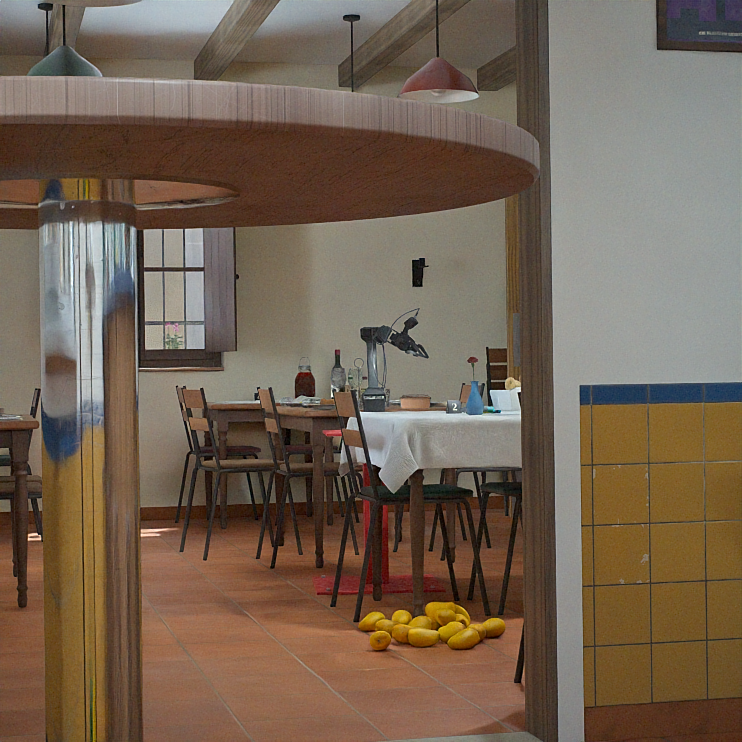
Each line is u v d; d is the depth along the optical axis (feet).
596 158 13.509
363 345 35.784
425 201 4.267
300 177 3.708
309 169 3.565
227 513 35.066
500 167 3.577
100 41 32.863
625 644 13.544
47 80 2.858
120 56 34.431
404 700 15.261
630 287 13.574
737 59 13.797
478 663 17.143
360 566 25.897
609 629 13.512
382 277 35.885
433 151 3.303
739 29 13.775
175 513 34.815
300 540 30.076
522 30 13.724
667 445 13.633
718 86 13.757
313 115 3.016
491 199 4.240
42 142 3.100
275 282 35.347
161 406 34.784
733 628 13.763
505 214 33.745
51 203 3.824
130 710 3.853
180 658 17.697
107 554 3.816
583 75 13.486
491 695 15.440
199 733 13.976
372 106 3.093
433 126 3.206
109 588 3.817
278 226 35.366
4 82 2.852
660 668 13.613
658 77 13.635
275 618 20.503
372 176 3.708
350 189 3.964
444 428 19.708
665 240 13.645
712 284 13.740
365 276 35.798
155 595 22.810
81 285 3.803
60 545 3.818
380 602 21.802
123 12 30.275
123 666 3.838
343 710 14.847
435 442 19.685
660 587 13.615
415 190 4.006
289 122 2.990
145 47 33.526
